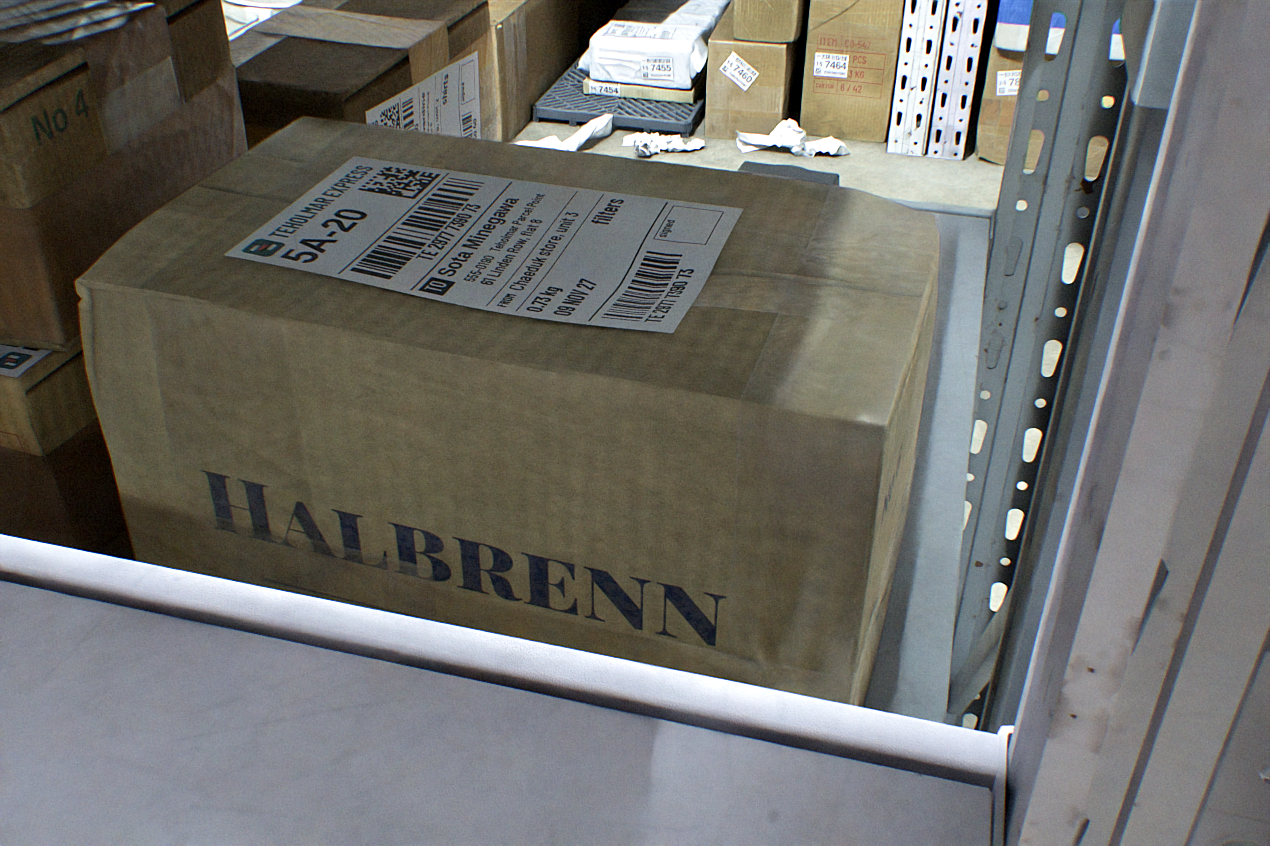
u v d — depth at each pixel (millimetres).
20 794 230
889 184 2111
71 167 384
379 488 334
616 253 352
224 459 349
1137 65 193
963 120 2159
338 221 362
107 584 277
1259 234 148
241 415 338
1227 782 234
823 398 286
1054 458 241
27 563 283
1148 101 191
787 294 328
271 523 356
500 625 347
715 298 329
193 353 333
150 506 369
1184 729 228
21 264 380
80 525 422
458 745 240
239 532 361
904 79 2544
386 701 249
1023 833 212
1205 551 209
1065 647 191
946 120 2167
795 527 298
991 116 2136
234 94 470
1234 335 188
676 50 2283
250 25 1927
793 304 323
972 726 1125
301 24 635
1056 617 213
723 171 392
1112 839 249
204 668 256
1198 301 154
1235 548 205
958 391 565
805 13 2240
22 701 249
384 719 245
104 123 396
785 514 297
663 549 314
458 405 310
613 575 324
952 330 610
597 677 255
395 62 596
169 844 221
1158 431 165
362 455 330
